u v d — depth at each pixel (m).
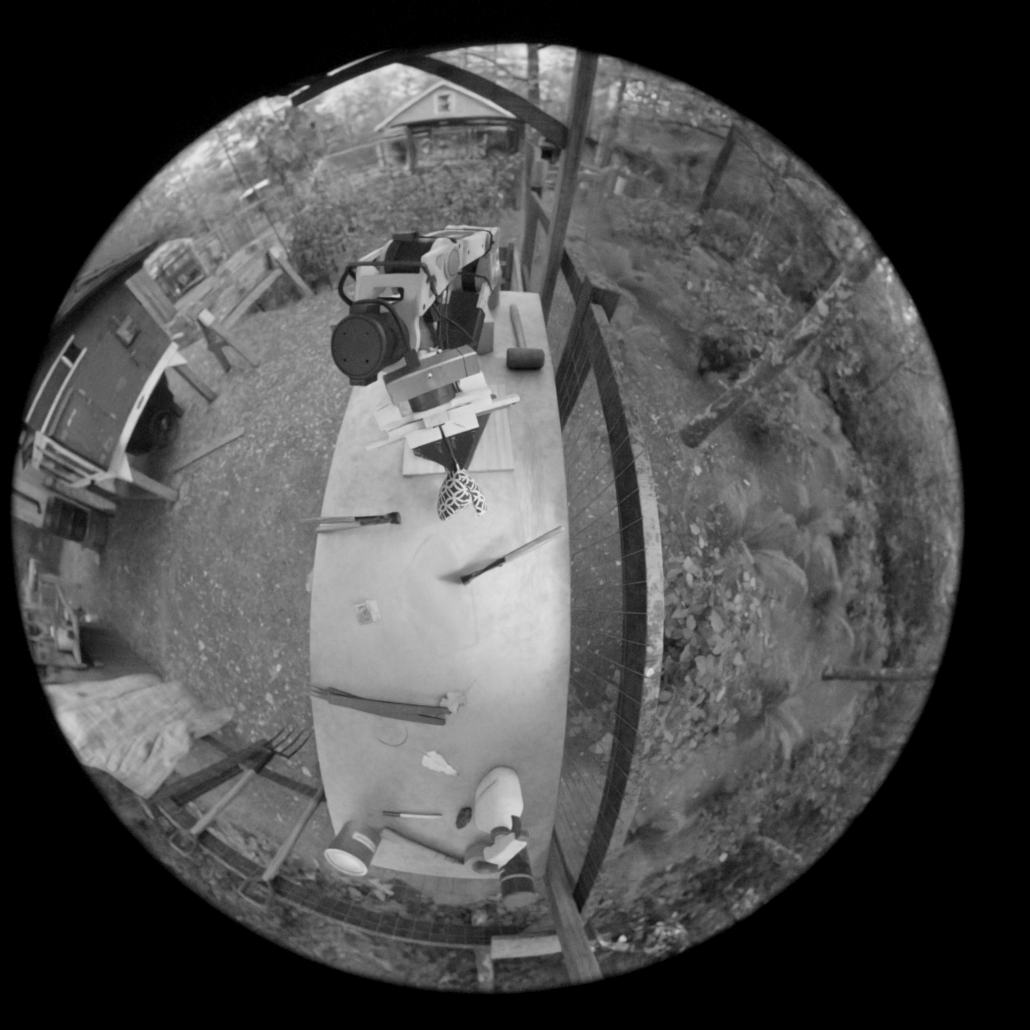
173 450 1.605
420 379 0.236
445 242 0.196
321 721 0.442
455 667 0.494
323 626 0.505
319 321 1.984
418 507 0.580
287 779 0.768
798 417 1.275
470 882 0.765
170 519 1.412
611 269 1.948
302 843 0.760
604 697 0.896
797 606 1.305
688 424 1.562
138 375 0.781
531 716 0.466
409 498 0.585
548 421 0.646
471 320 0.398
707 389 1.831
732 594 1.355
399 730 0.450
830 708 0.926
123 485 1.494
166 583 1.261
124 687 0.514
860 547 1.127
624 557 0.476
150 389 0.946
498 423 0.627
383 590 0.532
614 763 0.359
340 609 0.517
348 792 0.388
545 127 0.219
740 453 1.659
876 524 1.387
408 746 0.439
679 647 0.892
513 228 2.728
